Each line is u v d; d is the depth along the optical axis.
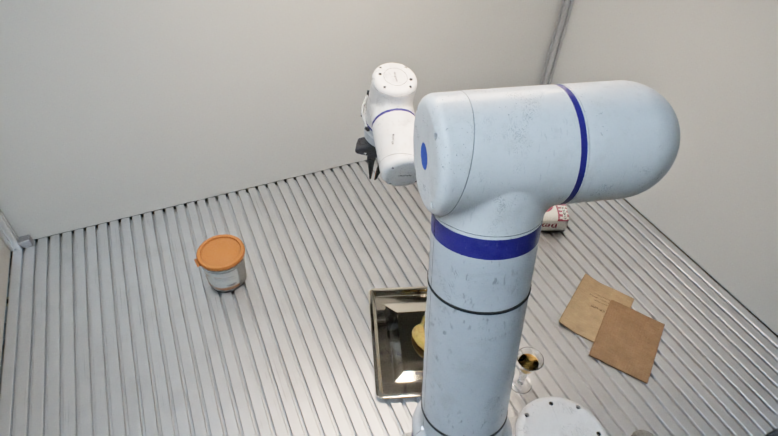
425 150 0.565
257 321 1.417
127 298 1.473
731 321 1.456
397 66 1.148
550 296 1.503
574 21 1.814
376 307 1.459
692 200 1.564
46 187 1.513
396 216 1.722
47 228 1.601
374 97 1.145
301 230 1.665
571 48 1.861
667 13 1.480
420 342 1.346
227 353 1.345
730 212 1.460
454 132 0.513
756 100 1.316
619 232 1.695
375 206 1.758
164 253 1.582
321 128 1.759
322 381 1.297
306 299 1.473
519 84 1.987
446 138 0.512
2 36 1.227
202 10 1.364
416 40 1.680
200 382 1.288
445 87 1.854
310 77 1.617
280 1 1.428
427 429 0.801
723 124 1.413
